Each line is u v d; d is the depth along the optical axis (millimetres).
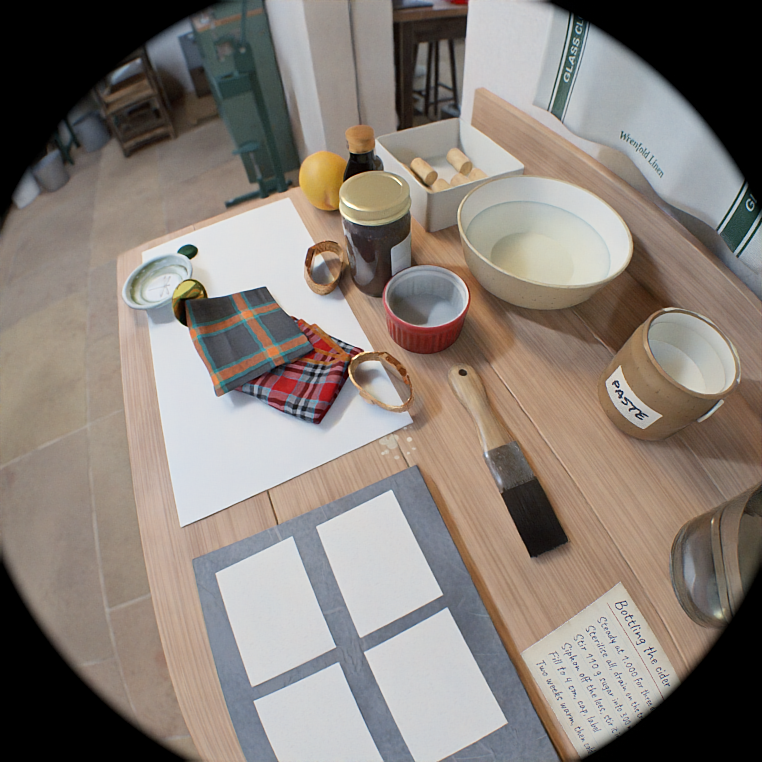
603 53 270
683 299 375
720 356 282
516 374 372
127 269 489
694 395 252
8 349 1635
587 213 410
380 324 413
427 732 223
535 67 446
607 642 252
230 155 2358
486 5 451
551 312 409
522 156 513
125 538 1167
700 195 267
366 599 269
